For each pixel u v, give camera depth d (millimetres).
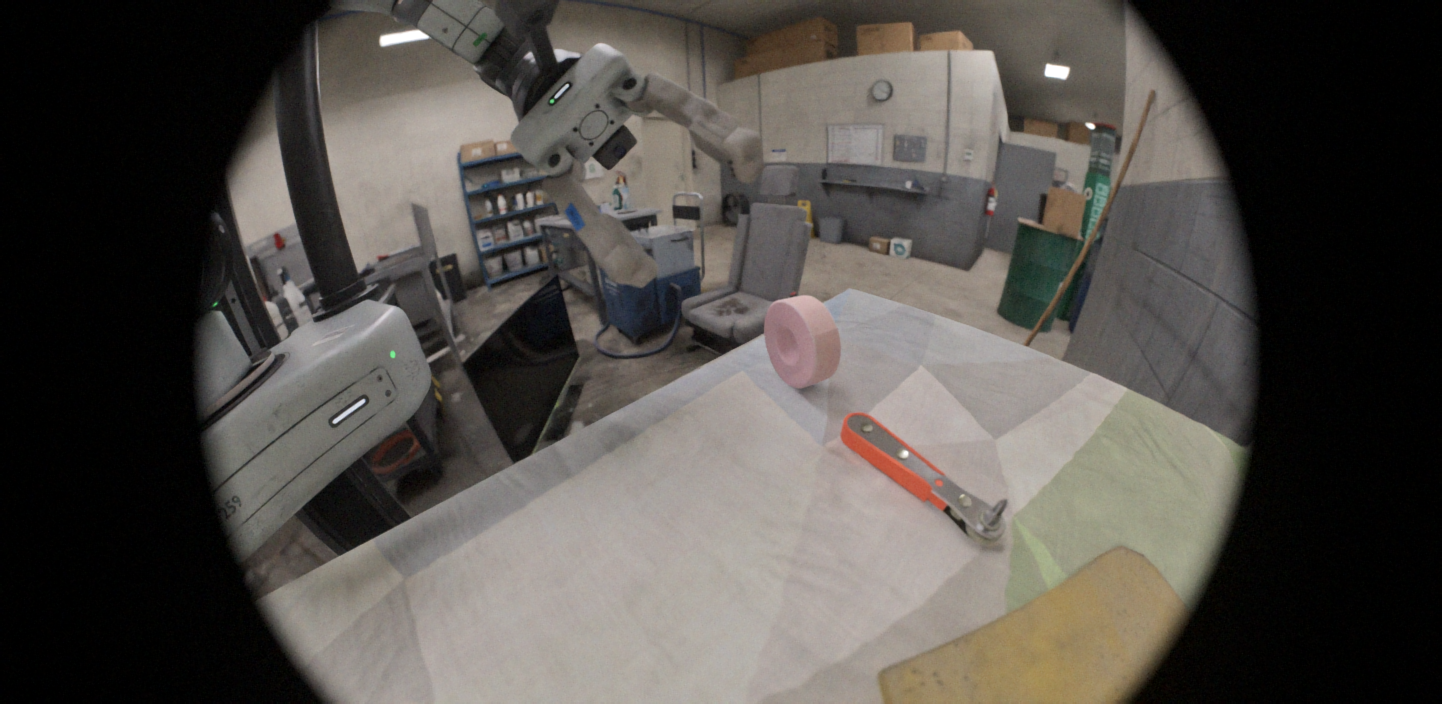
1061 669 58
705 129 151
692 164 5618
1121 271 602
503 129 3302
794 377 251
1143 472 130
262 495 74
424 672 74
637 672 96
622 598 125
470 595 114
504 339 1161
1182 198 272
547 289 1580
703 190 6027
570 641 104
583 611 117
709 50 4779
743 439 215
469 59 154
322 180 162
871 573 130
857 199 4436
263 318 142
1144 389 375
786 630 112
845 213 4675
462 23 128
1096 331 743
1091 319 818
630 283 171
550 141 159
